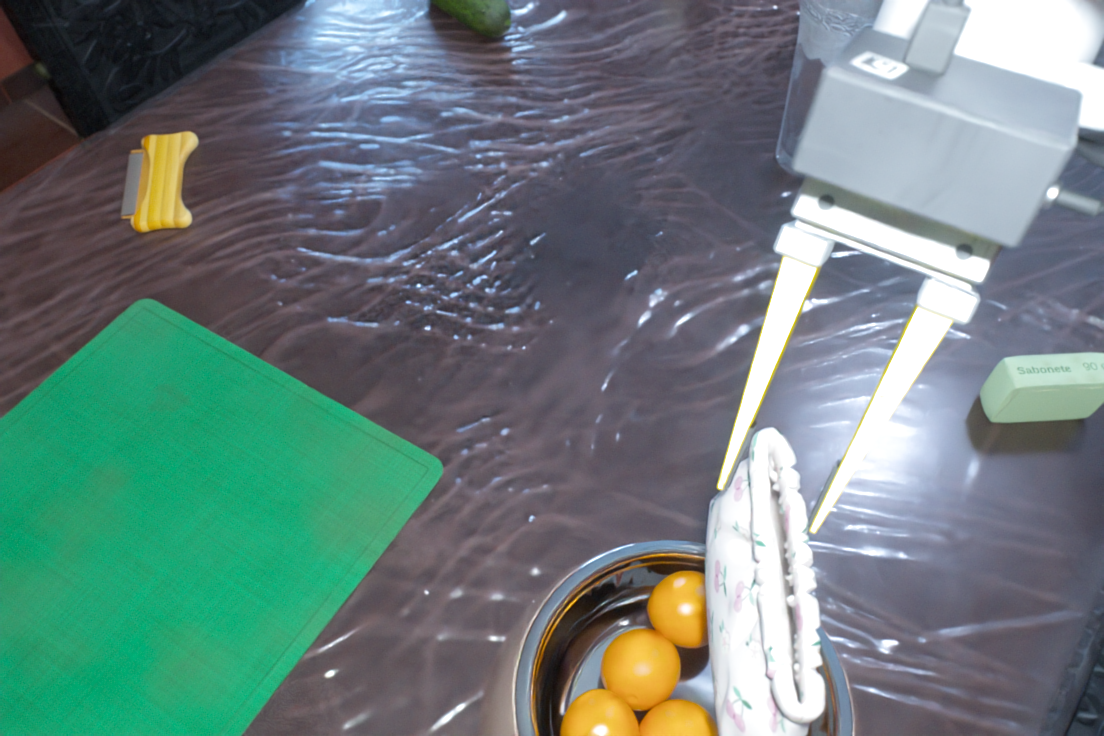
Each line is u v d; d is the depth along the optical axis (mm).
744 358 792
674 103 986
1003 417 747
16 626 654
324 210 893
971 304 344
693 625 572
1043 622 659
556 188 911
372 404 765
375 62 1025
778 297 374
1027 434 749
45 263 853
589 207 896
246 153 939
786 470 398
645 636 581
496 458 735
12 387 774
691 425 753
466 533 698
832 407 764
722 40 1049
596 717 545
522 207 896
